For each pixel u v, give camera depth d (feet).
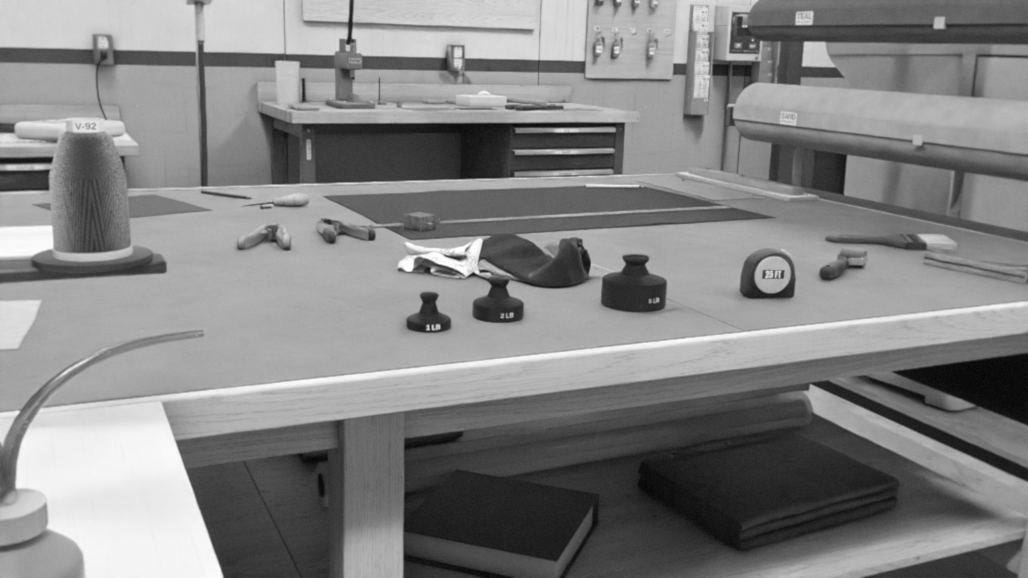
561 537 5.812
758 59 17.101
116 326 4.322
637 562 5.956
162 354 3.961
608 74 16.384
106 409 3.362
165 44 13.576
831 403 11.425
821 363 5.211
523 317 4.660
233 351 4.025
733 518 6.120
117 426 3.219
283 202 7.521
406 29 14.897
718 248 6.440
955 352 5.609
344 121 12.609
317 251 5.983
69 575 1.906
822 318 4.800
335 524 4.339
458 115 13.217
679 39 16.854
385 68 14.892
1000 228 7.866
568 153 14.012
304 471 7.076
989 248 6.716
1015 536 6.496
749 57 17.017
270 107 13.417
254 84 14.167
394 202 7.891
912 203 11.492
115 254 2.897
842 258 5.833
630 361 4.257
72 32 13.083
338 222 6.586
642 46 16.533
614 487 6.966
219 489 6.754
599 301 4.997
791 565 5.974
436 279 5.361
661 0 16.496
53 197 2.849
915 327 4.914
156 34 13.503
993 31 7.645
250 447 4.034
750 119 10.116
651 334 4.443
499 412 4.477
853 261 5.903
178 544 2.483
